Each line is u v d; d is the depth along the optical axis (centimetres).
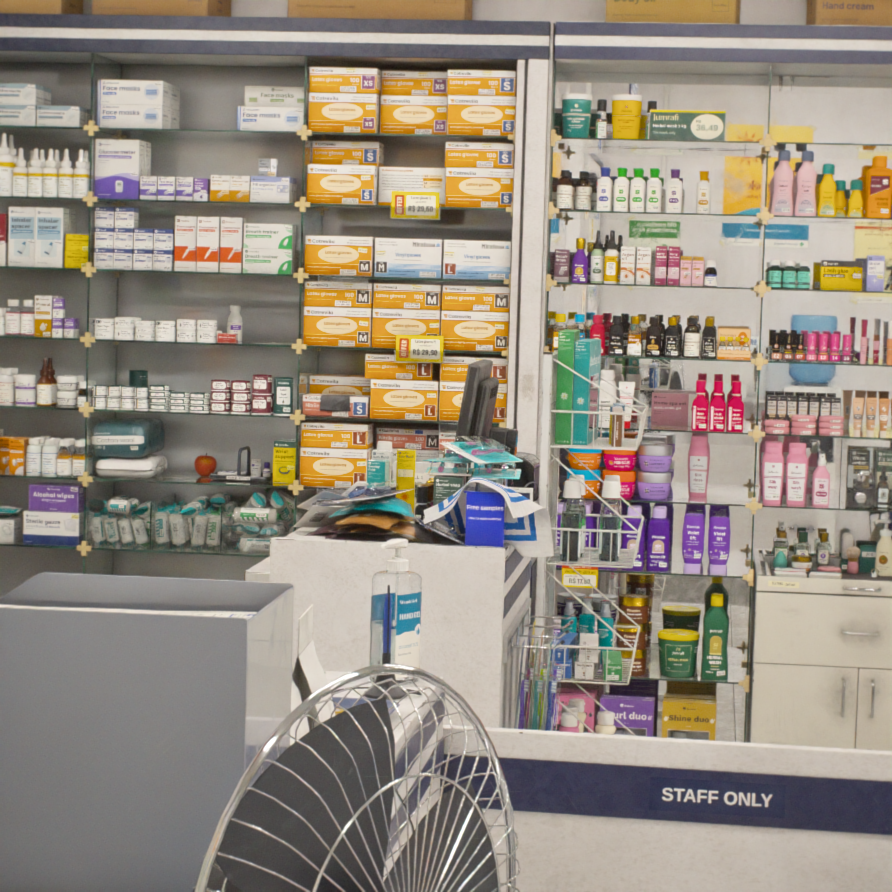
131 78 661.2
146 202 663.3
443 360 627.0
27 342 670.6
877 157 608.9
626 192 617.5
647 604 626.4
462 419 485.9
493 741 335.7
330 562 427.4
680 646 623.9
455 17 620.5
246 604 232.0
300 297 659.7
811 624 615.6
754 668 618.3
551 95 615.0
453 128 621.8
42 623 208.8
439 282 654.5
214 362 664.2
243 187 630.6
